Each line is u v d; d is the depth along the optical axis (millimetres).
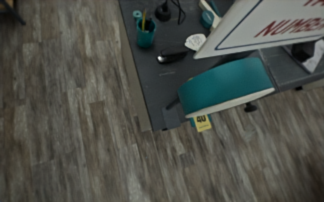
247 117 1716
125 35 828
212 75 181
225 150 1531
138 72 574
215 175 1429
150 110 540
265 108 1818
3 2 1168
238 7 74
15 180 1063
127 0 667
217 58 688
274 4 80
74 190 1134
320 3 93
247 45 129
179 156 1404
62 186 1123
